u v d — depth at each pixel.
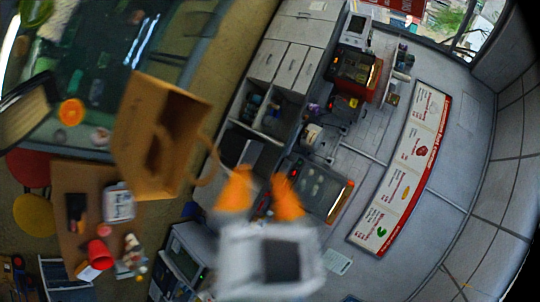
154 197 0.377
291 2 1.751
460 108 1.047
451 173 1.066
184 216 2.310
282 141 2.141
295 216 0.144
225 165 2.040
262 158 2.248
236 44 1.779
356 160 1.678
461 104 1.039
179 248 1.950
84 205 0.418
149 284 2.274
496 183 0.518
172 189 0.433
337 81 1.612
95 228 0.483
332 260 1.609
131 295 1.986
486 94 0.784
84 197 0.414
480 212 0.640
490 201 0.537
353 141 1.721
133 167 0.335
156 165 0.485
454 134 1.088
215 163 0.365
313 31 1.572
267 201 1.860
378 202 1.475
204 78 1.684
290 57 1.676
